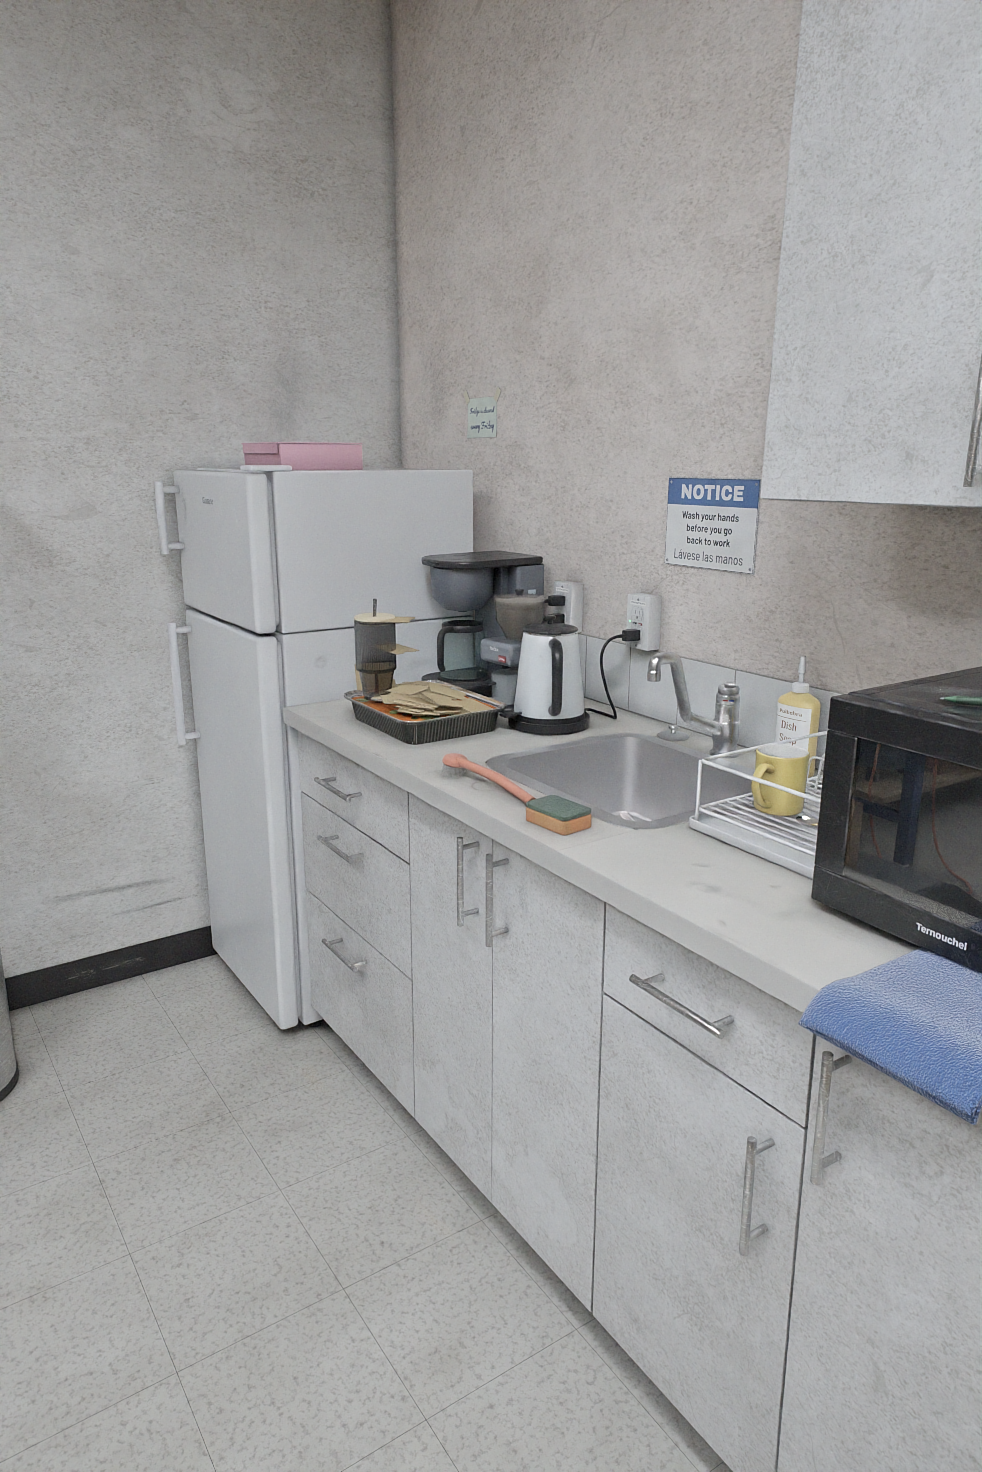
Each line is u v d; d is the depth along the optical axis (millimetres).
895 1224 1122
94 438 2562
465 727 2107
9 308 2399
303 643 2380
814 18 1328
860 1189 1155
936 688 1269
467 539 2564
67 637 2635
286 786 2455
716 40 1854
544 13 2226
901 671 1721
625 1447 1570
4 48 2286
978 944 1123
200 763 2847
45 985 2814
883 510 1704
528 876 1640
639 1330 1571
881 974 1136
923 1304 1108
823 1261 1221
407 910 2040
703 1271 1416
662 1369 1535
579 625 2424
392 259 2887
